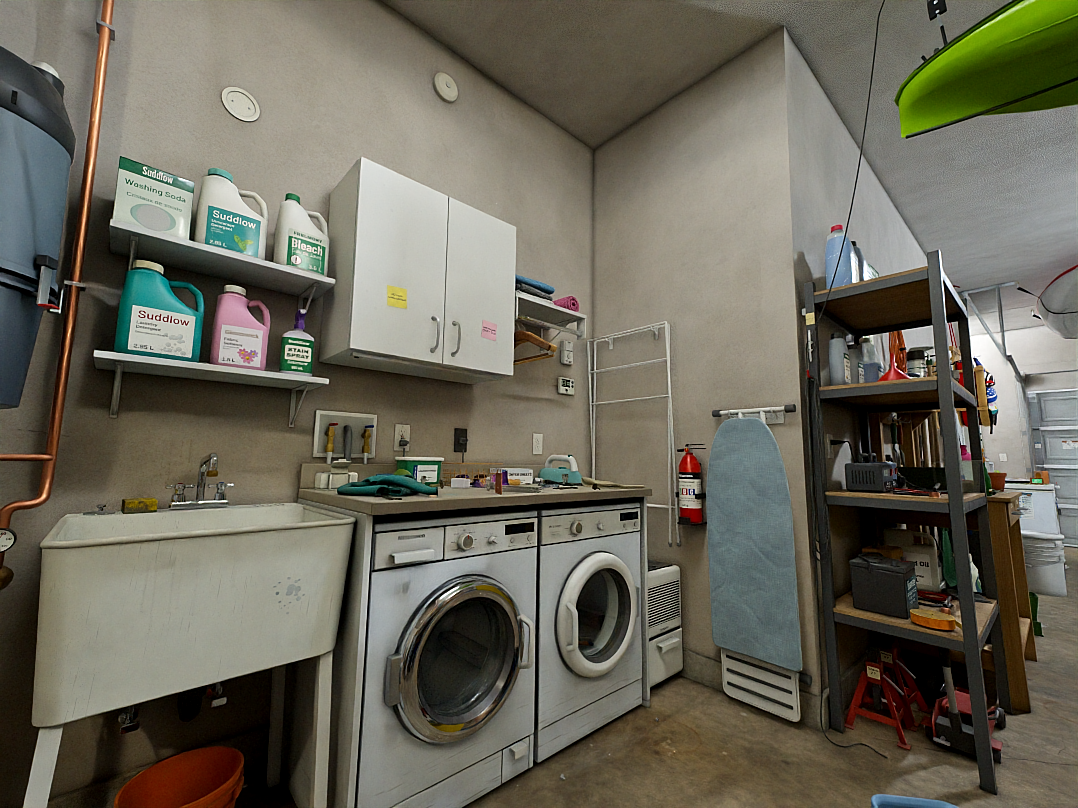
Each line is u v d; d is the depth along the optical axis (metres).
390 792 1.232
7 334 1.080
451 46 2.337
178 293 1.531
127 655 0.937
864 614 1.802
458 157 2.336
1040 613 3.410
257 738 1.566
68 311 1.307
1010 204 3.694
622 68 2.449
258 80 1.746
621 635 1.864
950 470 1.649
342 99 1.956
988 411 4.003
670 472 2.371
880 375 2.258
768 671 1.898
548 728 1.612
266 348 1.550
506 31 2.251
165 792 1.233
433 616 1.301
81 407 1.360
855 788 1.514
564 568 1.721
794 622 1.818
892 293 1.996
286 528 1.125
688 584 2.300
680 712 1.932
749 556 1.959
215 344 1.459
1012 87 1.521
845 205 2.732
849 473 1.964
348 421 1.851
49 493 1.240
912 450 3.007
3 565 1.243
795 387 2.016
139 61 1.518
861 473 1.933
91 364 1.381
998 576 2.117
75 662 0.890
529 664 1.468
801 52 2.352
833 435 2.259
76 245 1.330
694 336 2.398
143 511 1.333
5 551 1.247
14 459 1.199
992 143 3.008
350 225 1.670
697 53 2.358
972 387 2.170
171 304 1.370
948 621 1.637
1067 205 3.711
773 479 1.909
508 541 1.551
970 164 3.211
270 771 1.456
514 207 2.566
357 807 1.175
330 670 1.202
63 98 1.393
